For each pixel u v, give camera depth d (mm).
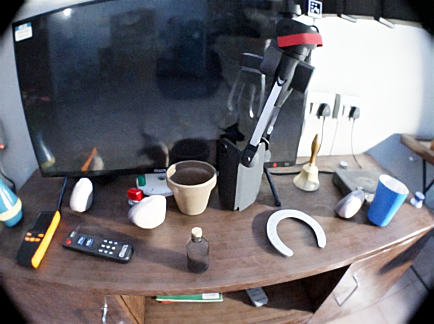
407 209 539
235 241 474
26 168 688
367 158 826
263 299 604
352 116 719
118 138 522
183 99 502
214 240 476
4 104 557
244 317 567
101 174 561
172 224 512
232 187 524
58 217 475
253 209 566
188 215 541
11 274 316
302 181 642
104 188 615
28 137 635
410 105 792
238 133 561
